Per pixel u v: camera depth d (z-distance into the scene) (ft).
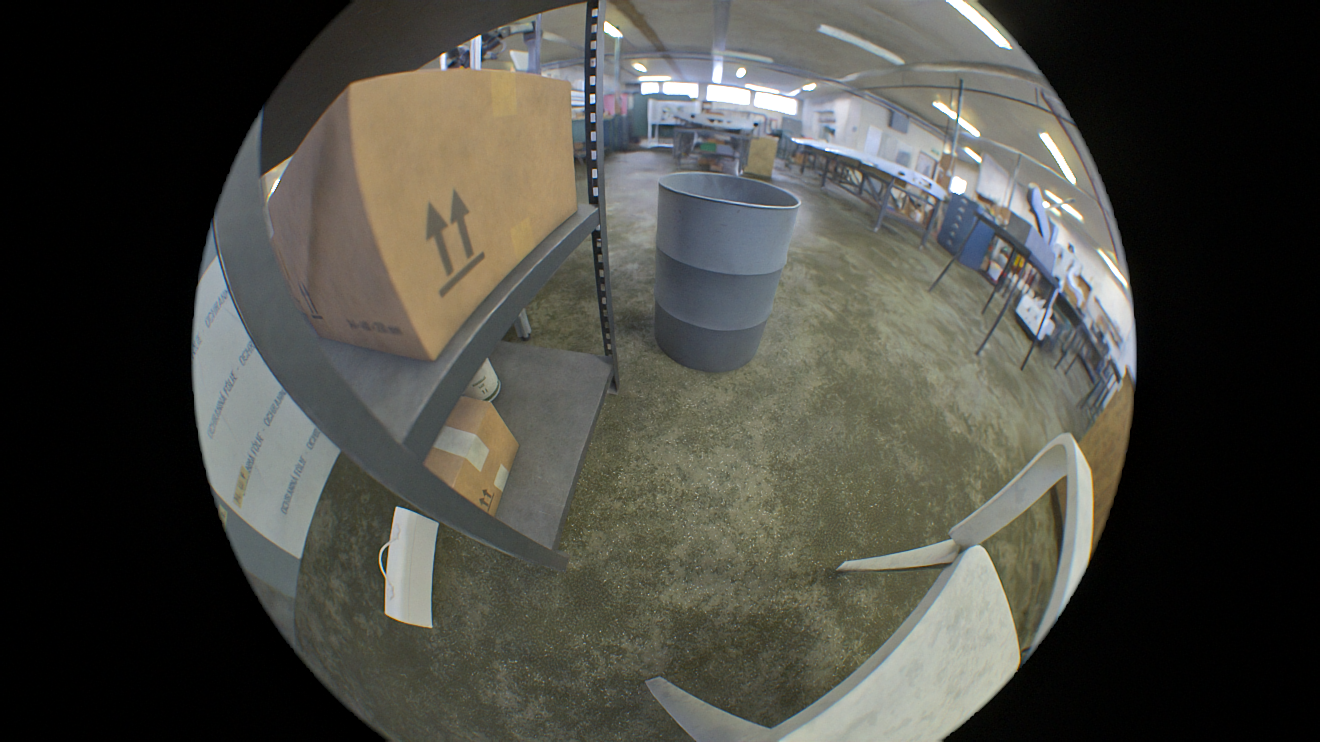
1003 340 4.319
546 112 0.959
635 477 2.302
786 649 1.248
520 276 1.036
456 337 0.778
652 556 1.839
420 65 0.806
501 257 0.968
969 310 5.120
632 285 4.363
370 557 1.270
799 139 14.880
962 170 20.363
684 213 2.135
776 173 15.103
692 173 2.770
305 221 0.325
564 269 4.706
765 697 0.957
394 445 0.475
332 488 1.558
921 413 2.763
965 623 0.328
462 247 0.740
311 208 0.303
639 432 2.614
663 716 0.888
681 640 1.371
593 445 2.492
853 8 3.673
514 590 1.517
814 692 0.901
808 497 2.162
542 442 2.053
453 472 1.260
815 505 2.103
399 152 0.378
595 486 2.220
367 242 0.410
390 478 0.448
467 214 0.721
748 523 2.029
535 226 1.172
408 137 0.382
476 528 0.788
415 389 0.623
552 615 1.431
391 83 0.231
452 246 0.693
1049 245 1.774
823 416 2.775
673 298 2.754
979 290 6.632
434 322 0.675
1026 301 4.840
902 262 6.526
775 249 2.250
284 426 1.063
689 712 0.612
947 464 2.209
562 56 16.504
